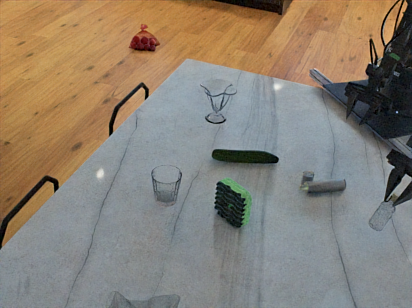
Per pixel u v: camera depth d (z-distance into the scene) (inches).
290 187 60.57
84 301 45.14
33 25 180.54
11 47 164.92
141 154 63.62
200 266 49.65
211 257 50.71
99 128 130.34
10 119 130.68
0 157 117.57
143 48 170.61
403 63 66.35
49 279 46.78
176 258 50.25
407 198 51.05
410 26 65.72
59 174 114.33
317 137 69.76
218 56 169.79
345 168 64.47
